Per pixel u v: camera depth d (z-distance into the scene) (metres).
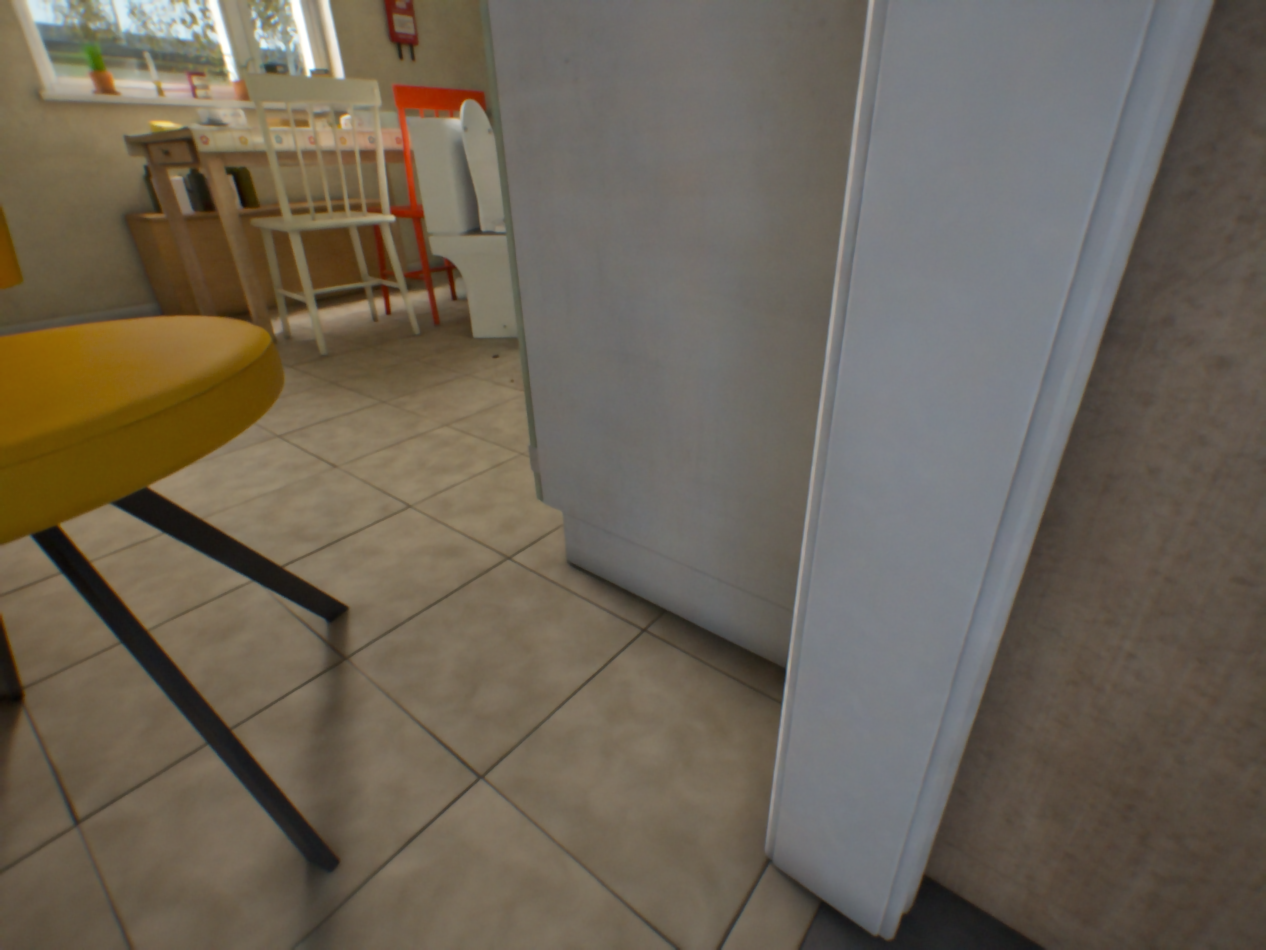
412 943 0.540
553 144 0.728
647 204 0.678
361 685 0.808
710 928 0.545
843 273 0.341
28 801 0.671
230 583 1.014
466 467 1.378
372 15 3.301
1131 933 0.466
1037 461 0.316
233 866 0.602
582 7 0.637
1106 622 0.394
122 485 0.418
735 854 0.602
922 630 0.391
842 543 0.404
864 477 0.376
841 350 0.359
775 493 0.716
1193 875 0.420
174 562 1.073
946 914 0.551
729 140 0.593
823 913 0.554
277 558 1.075
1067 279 0.276
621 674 0.816
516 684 0.804
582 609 0.935
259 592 0.991
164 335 0.573
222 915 0.563
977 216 0.289
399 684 0.809
